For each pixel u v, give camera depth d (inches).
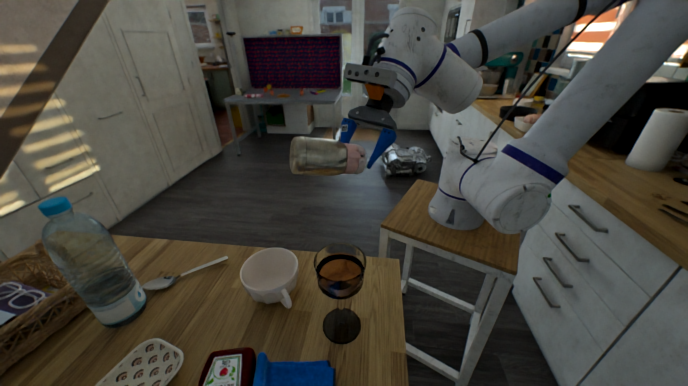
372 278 24.24
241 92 134.19
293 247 79.29
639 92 43.58
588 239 39.49
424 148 148.19
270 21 158.75
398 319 20.67
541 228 50.57
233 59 160.01
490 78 96.90
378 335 19.59
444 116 129.23
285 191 108.67
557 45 84.19
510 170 26.38
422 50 19.63
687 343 26.76
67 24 74.27
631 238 33.00
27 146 67.00
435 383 47.61
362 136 168.17
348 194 105.76
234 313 21.36
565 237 44.18
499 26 24.86
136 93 96.06
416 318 58.63
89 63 80.13
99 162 84.47
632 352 32.17
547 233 48.75
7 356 18.49
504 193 25.77
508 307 60.67
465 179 31.07
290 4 153.05
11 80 63.55
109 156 87.51
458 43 25.38
